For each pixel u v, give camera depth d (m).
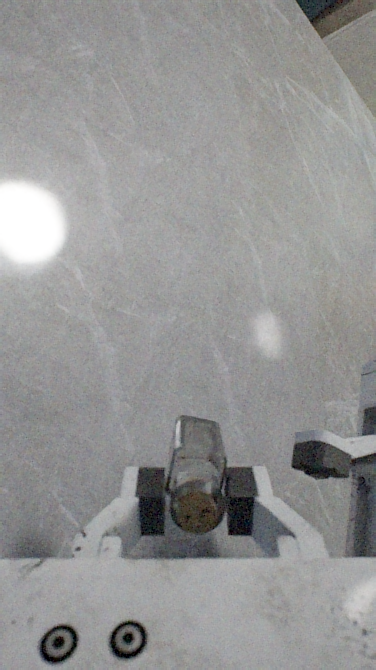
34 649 0.096
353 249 0.586
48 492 0.205
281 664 0.093
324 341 0.460
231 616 0.103
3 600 0.107
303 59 0.602
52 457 0.210
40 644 0.097
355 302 0.550
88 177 0.265
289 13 0.600
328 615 0.103
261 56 0.497
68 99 0.266
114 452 0.237
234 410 0.322
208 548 0.274
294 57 0.577
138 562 0.117
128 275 0.272
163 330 0.285
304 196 0.502
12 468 0.195
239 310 0.355
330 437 0.182
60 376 0.223
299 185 0.498
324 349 0.456
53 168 0.247
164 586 0.110
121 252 0.272
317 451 0.179
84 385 0.232
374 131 0.809
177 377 0.285
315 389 0.422
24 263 0.221
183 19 0.387
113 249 0.268
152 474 0.159
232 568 0.115
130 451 0.245
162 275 0.295
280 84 0.521
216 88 0.404
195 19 0.403
